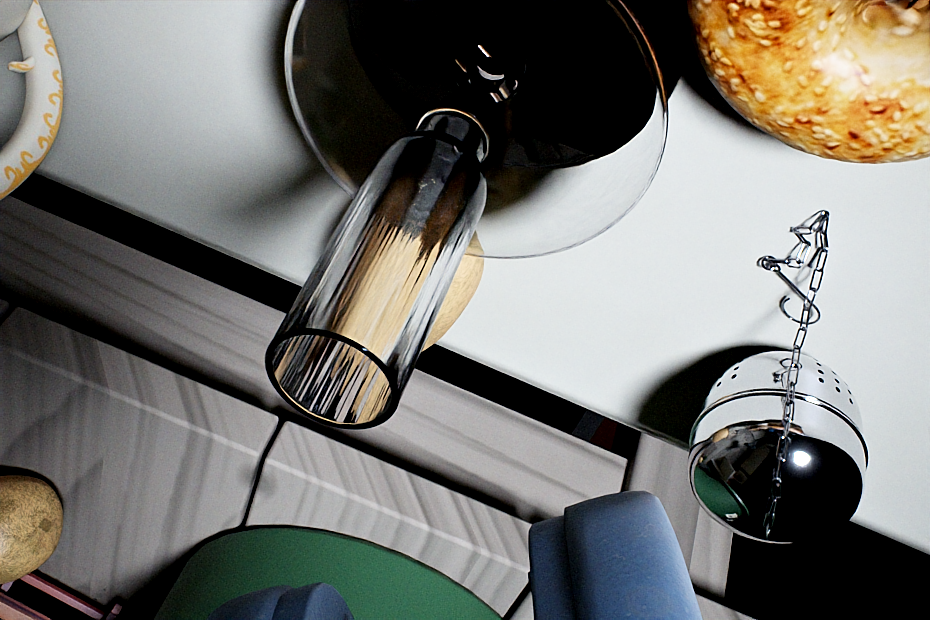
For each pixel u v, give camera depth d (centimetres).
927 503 38.0
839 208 31.1
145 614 53.5
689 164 31.5
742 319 34.8
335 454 42.9
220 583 42.9
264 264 39.2
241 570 42.9
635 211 33.1
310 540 43.2
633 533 8.7
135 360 43.1
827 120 25.7
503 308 37.3
